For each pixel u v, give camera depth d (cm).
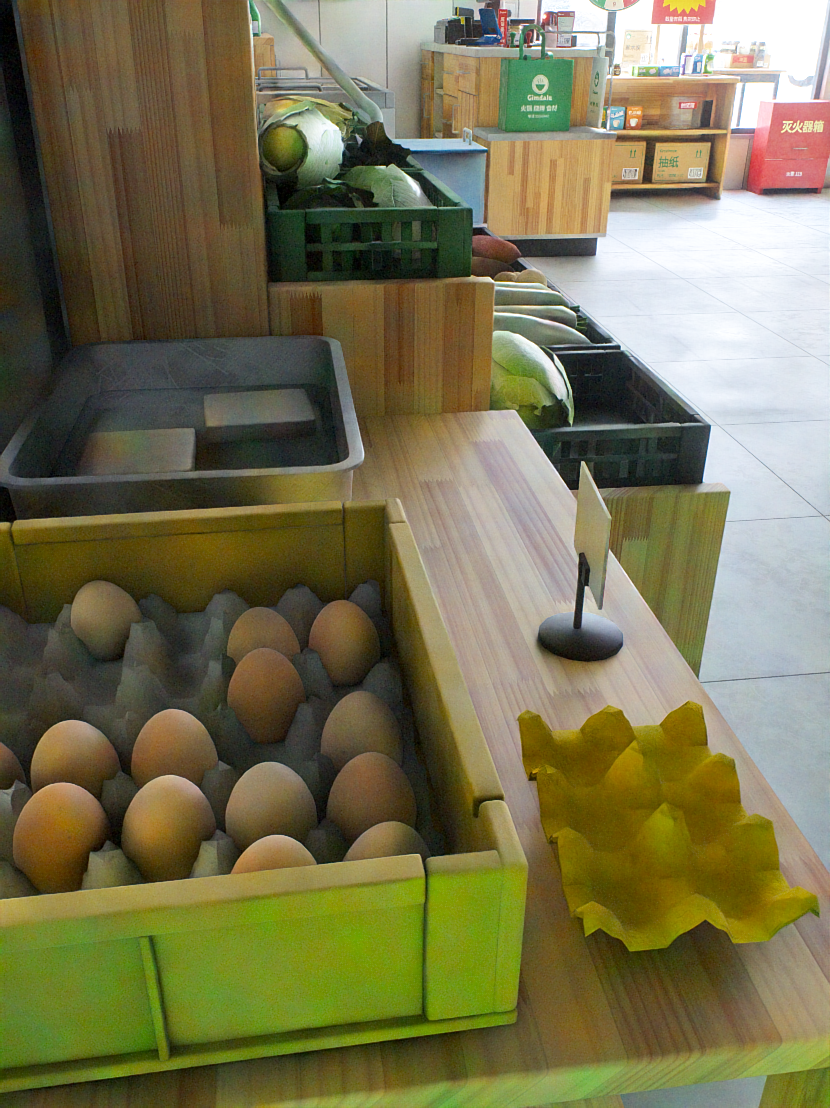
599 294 420.1
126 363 99.7
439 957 39.3
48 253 109.5
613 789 52.7
